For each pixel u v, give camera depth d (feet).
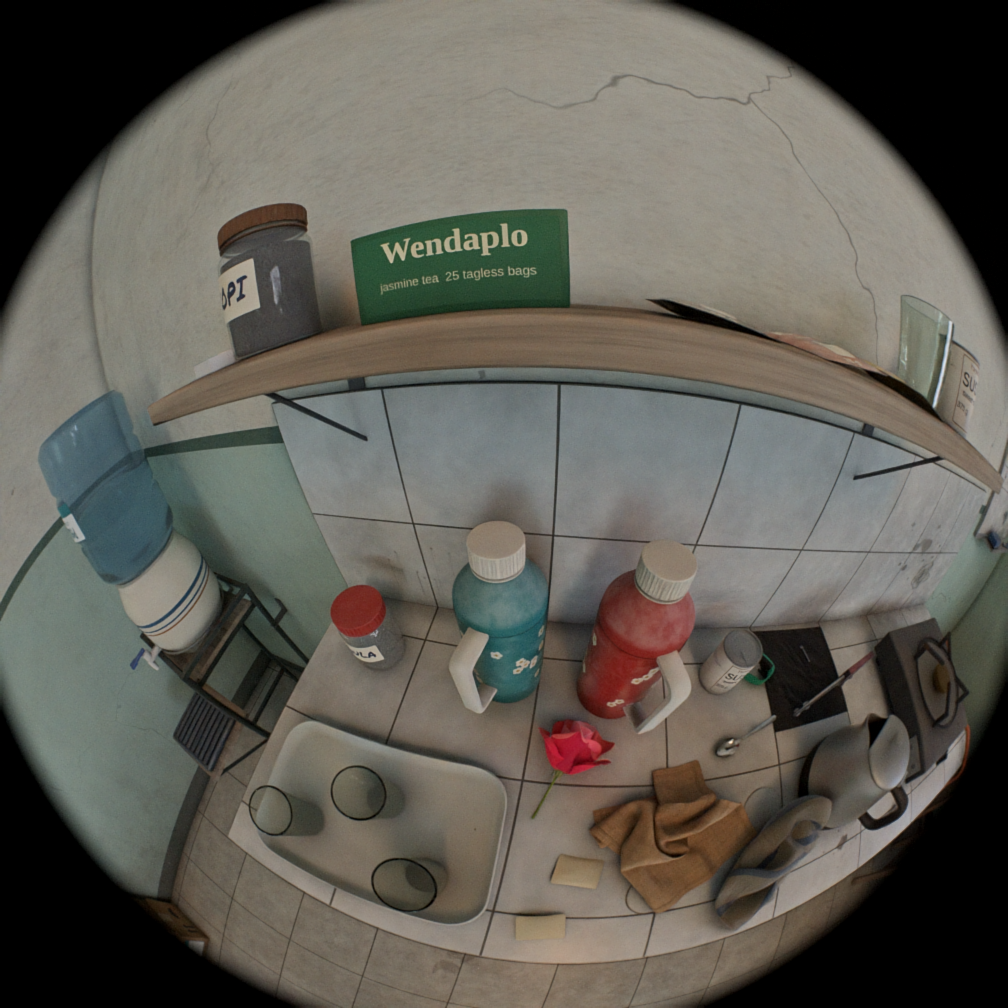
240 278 0.499
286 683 3.896
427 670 1.576
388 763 1.146
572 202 0.672
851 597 1.253
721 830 0.703
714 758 1.012
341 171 0.638
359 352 0.416
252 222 0.427
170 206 0.552
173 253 0.767
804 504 1.032
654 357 0.350
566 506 1.304
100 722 0.979
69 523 0.741
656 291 0.790
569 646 1.652
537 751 1.206
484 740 1.264
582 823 0.904
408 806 0.983
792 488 1.011
